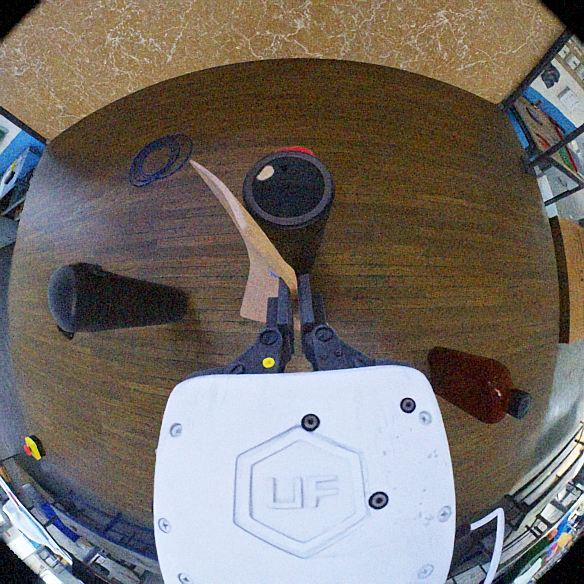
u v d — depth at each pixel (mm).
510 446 320
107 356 379
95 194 415
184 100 427
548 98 383
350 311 370
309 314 114
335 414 65
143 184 402
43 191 437
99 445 362
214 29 303
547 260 356
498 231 369
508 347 348
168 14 214
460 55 286
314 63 424
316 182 147
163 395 369
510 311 354
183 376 371
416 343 360
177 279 385
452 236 373
